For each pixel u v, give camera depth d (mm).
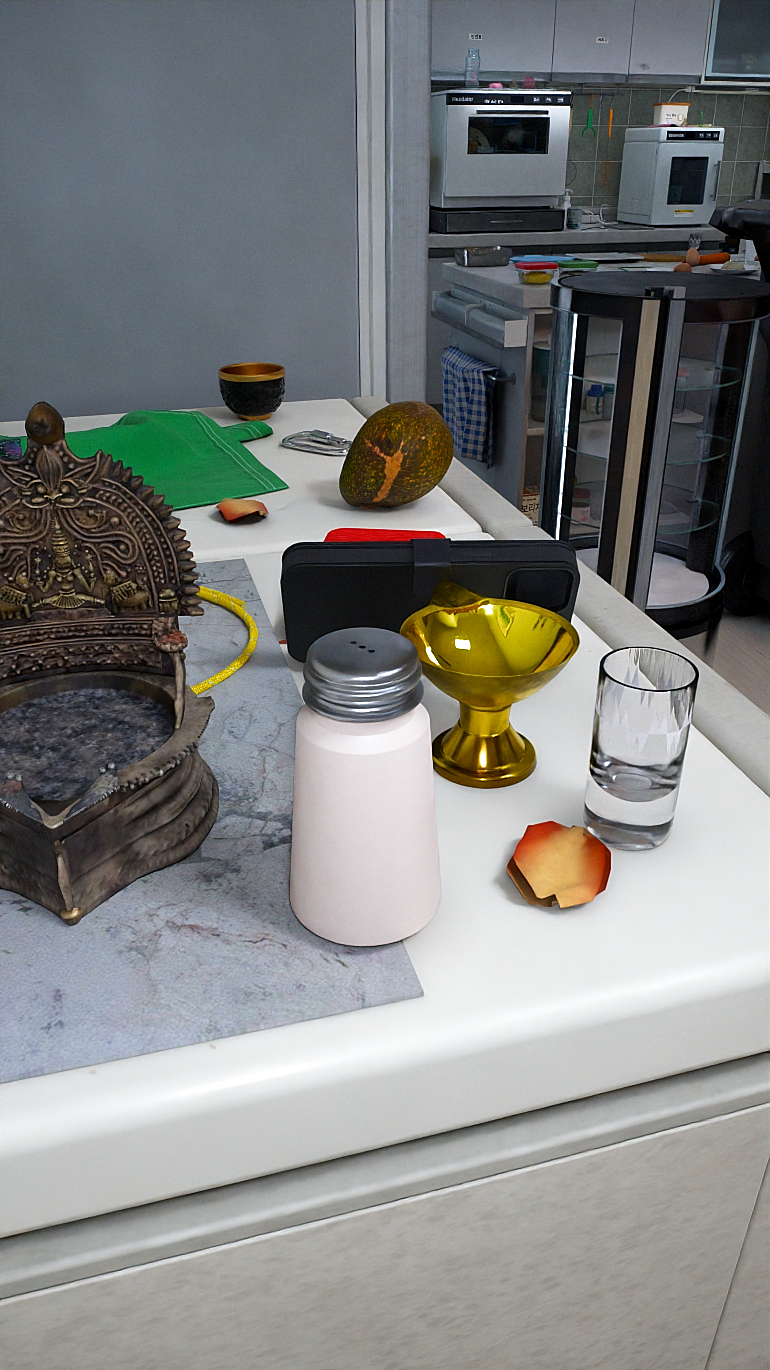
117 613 435
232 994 337
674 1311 449
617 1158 377
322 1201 343
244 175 1044
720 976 350
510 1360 430
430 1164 354
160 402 1130
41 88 961
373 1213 352
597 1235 400
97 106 980
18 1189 302
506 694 416
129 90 981
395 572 489
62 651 437
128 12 950
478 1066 332
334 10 995
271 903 377
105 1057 313
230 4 969
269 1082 312
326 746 320
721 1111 381
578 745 479
